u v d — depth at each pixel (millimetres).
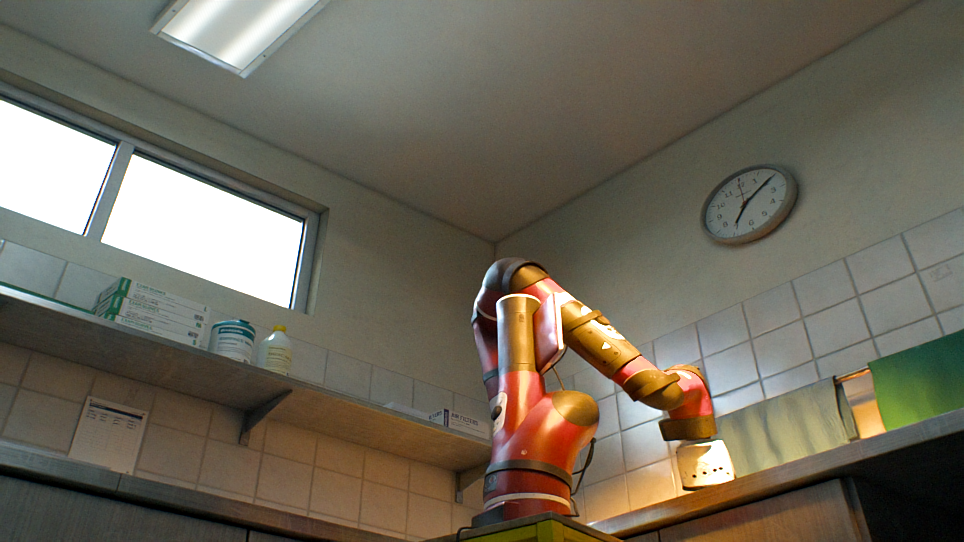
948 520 1685
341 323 3069
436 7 2837
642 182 3347
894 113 2686
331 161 3412
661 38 2939
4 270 2438
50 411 2307
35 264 2503
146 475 2369
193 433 2517
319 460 2717
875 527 1512
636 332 2998
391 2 2821
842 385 2302
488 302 2093
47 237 2572
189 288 2771
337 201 3386
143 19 2872
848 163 2716
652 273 3079
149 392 2502
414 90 3121
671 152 3314
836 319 2485
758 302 2701
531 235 3678
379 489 2793
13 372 2304
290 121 3241
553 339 1789
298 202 3319
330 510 2647
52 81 2883
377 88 3113
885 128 2682
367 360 3050
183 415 2526
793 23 2891
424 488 2900
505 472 1654
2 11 2846
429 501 2884
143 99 3076
